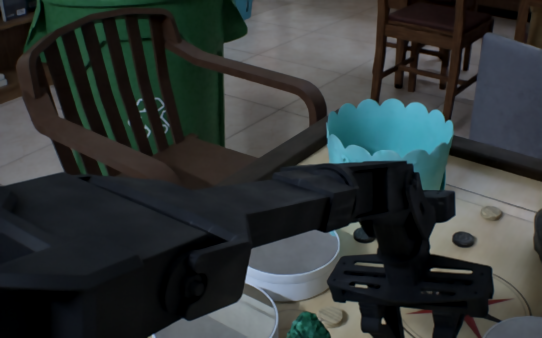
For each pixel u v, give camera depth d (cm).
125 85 152.4
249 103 300.0
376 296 53.7
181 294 22.3
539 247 77.0
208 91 200.3
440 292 54.8
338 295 57.7
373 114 98.0
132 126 154.1
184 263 21.9
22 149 258.7
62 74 135.8
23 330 19.2
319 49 375.6
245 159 156.8
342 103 299.0
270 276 71.8
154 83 184.2
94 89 184.6
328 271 74.1
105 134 147.5
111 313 19.0
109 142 115.6
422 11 273.0
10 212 21.5
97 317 18.5
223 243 23.7
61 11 173.6
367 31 410.9
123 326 19.7
